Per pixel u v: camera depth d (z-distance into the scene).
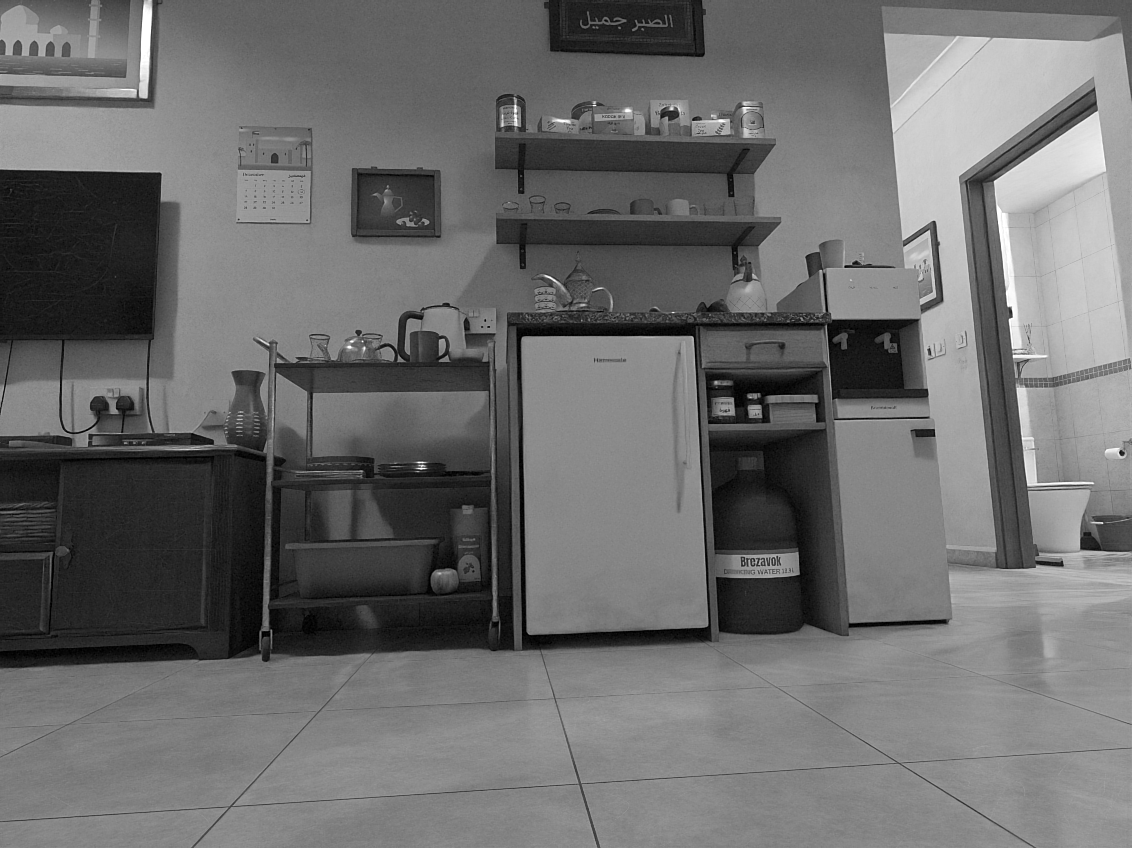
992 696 1.265
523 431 1.870
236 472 1.887
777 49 2.667
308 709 1.304
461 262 2.446
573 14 2.592
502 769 0.968
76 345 2.290
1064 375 5.326
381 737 1.125
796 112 2.641
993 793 0.843
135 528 1.824
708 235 2.440
